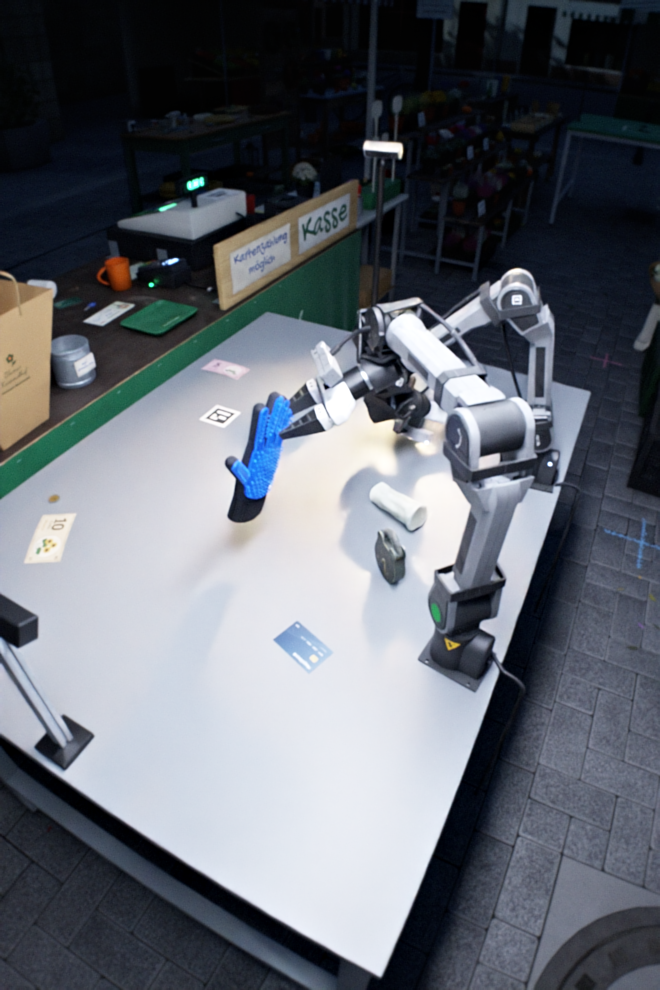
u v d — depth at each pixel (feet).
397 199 10.386
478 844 4.760
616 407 10.032
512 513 2.220
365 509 3.801
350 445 4.336
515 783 5.166
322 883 2.163
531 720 5.645
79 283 6.537
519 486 2.166
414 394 3.901
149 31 34.929
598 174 25.048
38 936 4.097
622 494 8.261
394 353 2.801
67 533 3.573
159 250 6.831
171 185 17.741
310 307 7.489
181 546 3.526
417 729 2.665
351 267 8.225
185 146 15.741
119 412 4.938
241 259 5.934
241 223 7.308
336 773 2.505
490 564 2.419
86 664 2.890
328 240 7.498
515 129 17.982
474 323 3.428
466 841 4.787
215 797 2.412
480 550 2.328
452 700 2.779
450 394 2.251
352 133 25.965
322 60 23.198
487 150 15.589
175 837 2.279
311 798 2.420
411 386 3.827
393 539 3.131
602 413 9.874
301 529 3.652
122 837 4.741
